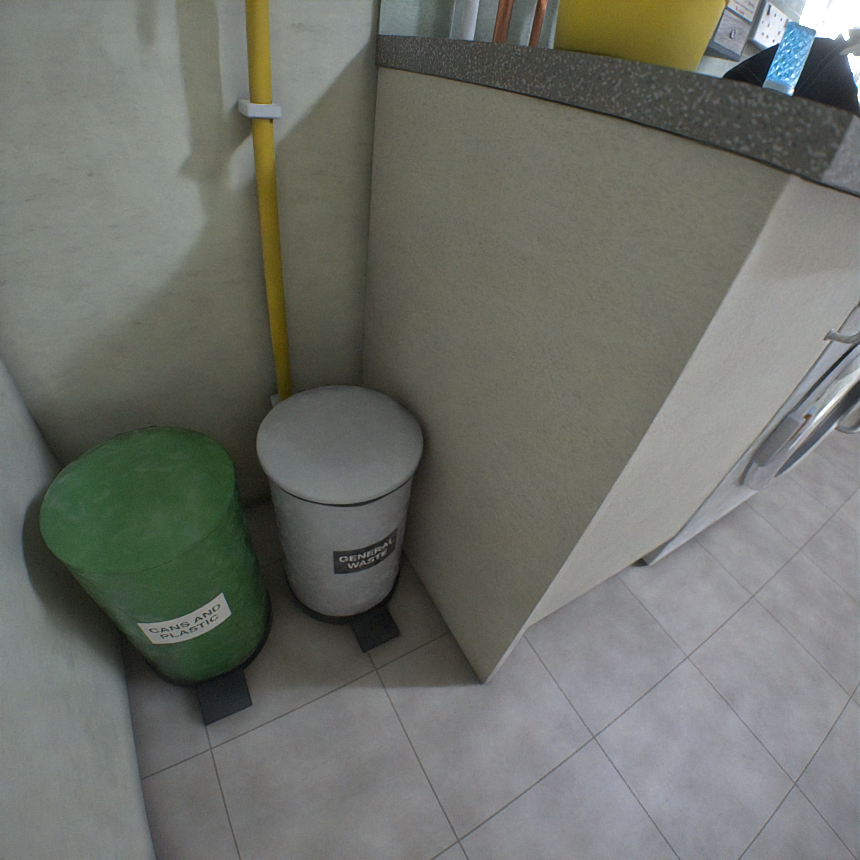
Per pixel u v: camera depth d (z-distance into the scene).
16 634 0.424
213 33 0.469
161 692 0.715
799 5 0.836
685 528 0.953
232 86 0.517
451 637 0.872
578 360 0.416
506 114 0.408
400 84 0.548
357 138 0.638
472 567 0.724
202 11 0.448
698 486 0.740
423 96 0.513
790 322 0.452
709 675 0.875
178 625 0.578
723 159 0.259
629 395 0.375
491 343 0.528
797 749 0.771
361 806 0.643
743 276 0.278
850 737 0.792
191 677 0.702
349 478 0.596
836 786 0.717
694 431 0.513
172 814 0.591
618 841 0.643
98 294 0.592
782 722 0.811
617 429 0.396
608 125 0.321
